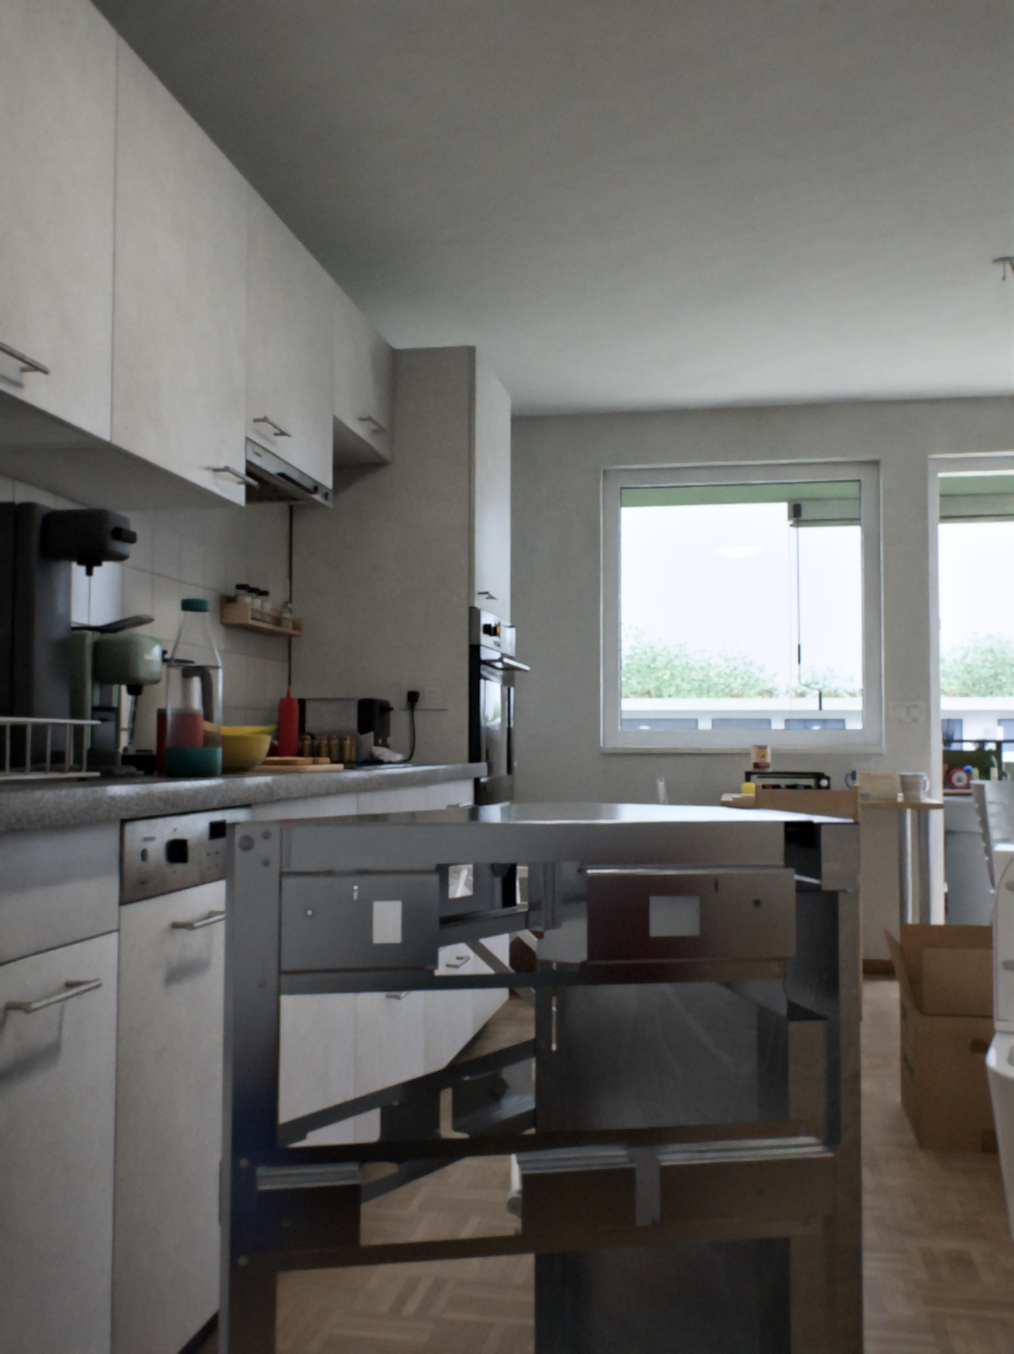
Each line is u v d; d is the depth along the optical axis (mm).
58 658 2124
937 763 5616
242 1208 1187
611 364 5119
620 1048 1664
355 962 1190
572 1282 1688
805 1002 1430
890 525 5619
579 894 1621
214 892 1974
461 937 1523
